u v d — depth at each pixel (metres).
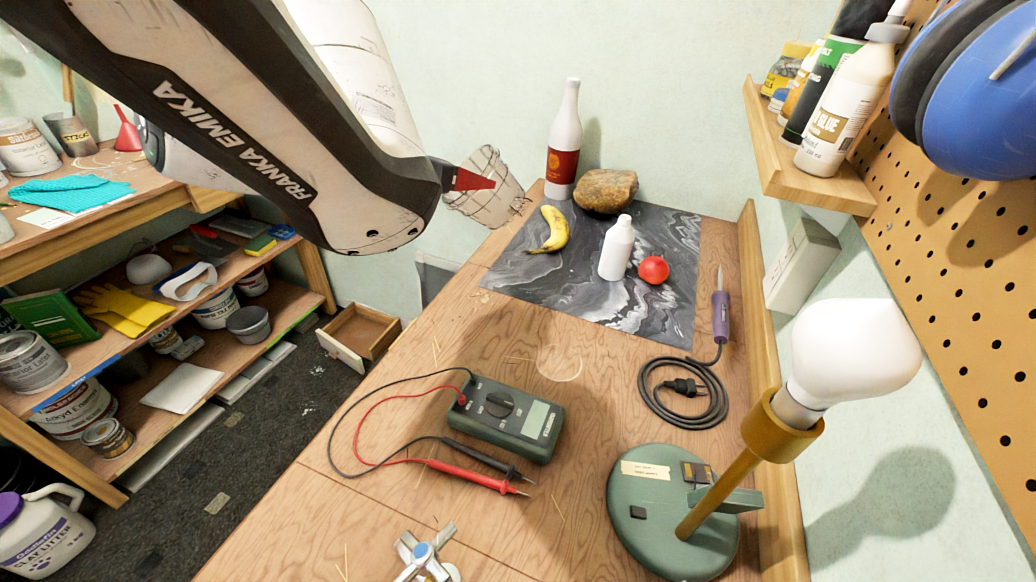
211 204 1.203
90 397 1.233
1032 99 0.189
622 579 0.407
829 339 0.211
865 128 0.466
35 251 0.885
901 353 0.199
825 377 0.217
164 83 0.123
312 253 1.665
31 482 1.161
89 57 0.110
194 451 1.360
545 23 0.902
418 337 0.642
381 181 0.215
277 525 0.425
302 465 0.476
